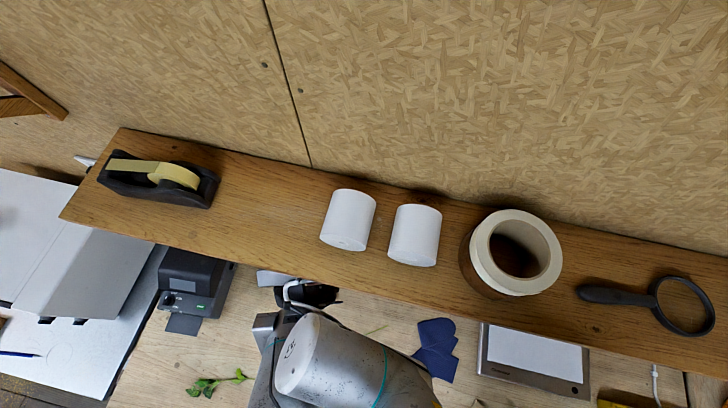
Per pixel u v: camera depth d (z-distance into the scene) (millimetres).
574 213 456
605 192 392
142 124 516
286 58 311
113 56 371
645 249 470
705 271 459
